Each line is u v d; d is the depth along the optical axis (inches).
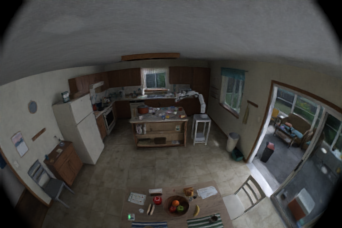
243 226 34.58
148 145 117.19
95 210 46.49
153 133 113.97
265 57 45.80
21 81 25.19
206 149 116.50
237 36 26.67
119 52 64.63
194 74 169.64
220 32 26.70
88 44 29.89
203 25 23.27
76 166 71.20
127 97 180.68
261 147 106.24
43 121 50.58
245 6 9.73
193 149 117.84
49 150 52.86
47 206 25.79
